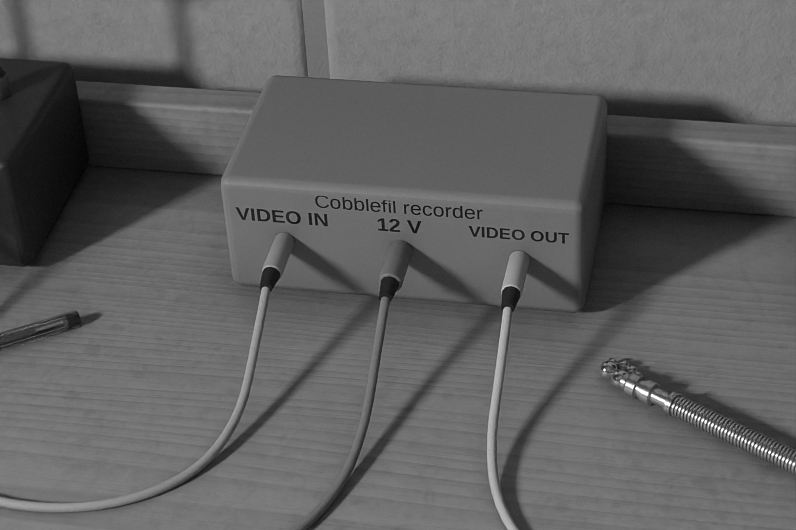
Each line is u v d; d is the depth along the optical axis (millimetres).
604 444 785
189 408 816
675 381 814
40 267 900
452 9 927
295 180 834
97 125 947
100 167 964
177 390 825
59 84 910
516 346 837
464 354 835
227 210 847
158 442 800
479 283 843
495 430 780
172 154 949
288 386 824
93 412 817
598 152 849
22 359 847
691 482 765
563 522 751
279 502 768
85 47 982
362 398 815
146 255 903
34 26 980
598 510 755
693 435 787
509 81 946
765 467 770
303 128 866
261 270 863
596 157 844
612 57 926
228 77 976
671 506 755
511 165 834
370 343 844
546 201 813
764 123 932
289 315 862
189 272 891
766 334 835
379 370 829
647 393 797
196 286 882
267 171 840
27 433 808
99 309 872
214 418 810
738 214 906
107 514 767
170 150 948
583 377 819
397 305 864
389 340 845
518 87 947
